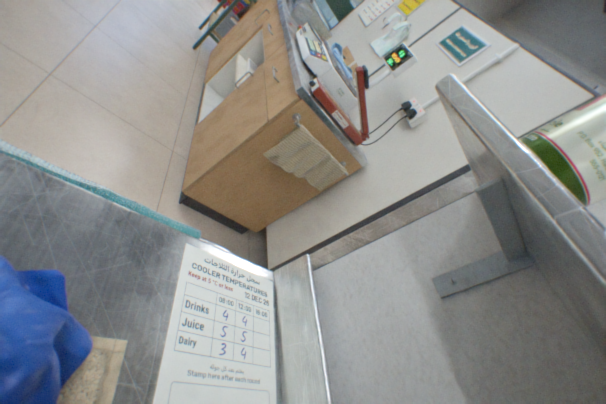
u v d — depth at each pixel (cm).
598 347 21.3
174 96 196.1
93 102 140.5
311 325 37.5
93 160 125.7
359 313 36.8
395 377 30.9
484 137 18.6
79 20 159.6
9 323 15.5
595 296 14.4
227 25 247.7
